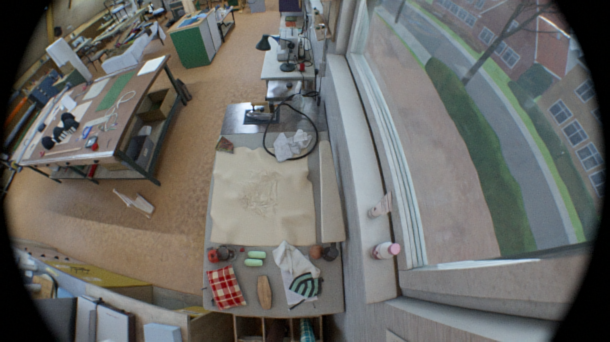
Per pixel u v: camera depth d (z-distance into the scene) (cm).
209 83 284.6
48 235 141.9
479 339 12.9
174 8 371.5
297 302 81.5
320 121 133.3
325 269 90.0
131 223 173.7
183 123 243.9
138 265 152.5
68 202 172.4
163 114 206.0
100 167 176.2
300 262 90.4
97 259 145.2
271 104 122.8
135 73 170.9
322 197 90.5
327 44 114.7
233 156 117.9
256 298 81.5
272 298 82.0
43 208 159.2
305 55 197.0
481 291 18.7
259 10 448.7
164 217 182.0
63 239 145.6
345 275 86.0
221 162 115.7
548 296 8.8
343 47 92.2
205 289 81.1
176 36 242.2
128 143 175.6
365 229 54.4
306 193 108.7
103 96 153.9
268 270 88.8
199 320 83.2
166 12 548.9
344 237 82.0
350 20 77.1
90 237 156.0
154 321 67.6
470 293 20.8
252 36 366.2
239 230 96.9
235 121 131.5
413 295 40.2
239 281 85.0
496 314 15.8
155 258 159.5
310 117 134.6
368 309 52.9
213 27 295.4
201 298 139.5
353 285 72.1
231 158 117.2
